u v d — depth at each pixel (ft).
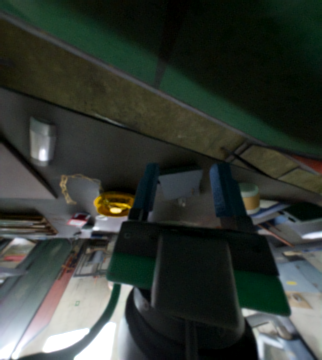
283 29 0.354
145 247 0.173
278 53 0.432
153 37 0.597
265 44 0.418
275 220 2.670
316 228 3.753
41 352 0.606
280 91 0.633
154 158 0.569
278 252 5.251
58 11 0.685
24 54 1.584
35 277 4.220
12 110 0.369
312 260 5.434
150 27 0.541
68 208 0.886
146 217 0.260
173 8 0.414
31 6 0.739
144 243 0.176
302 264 5.054
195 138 2.808
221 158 3.394
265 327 6.180
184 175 0.581
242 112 1.139
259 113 1.012
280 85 0.589
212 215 1.251
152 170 0.291
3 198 0.724
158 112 2.289
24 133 0.427
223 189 0.237
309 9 0.293
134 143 0.495
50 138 0.406
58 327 9.439
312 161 2.237
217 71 0.670
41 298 5.341
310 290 4.234
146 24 0.533
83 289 11.759
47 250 4.464
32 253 3.583
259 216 1.241
